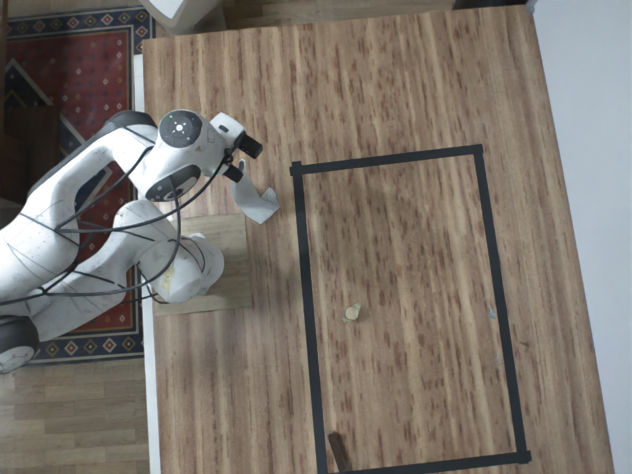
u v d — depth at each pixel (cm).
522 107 135.1
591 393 122.8
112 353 195.2
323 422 122.5
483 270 128.1
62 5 220.5
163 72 137.8
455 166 132.6
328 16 218.0
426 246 129.2
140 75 138.1
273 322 126.5
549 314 126.1
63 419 191.8
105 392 193.3
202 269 111.7
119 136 74.4
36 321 79.7
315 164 133.0
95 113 211.4
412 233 129.8
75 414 192.0
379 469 120.5
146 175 73.6
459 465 120.5
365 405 123.0
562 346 124.8
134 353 195.1
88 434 190.8
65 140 209.6
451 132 134.1
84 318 84.7
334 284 127.9
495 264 128.3
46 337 82.0
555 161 132.5
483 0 156.9
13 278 66.3
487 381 123.6
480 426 121.9
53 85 213.7
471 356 124.6
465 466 120.4
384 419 122.4
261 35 139.3
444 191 131.5
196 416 123.0
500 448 121.0
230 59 138.2
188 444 122.0
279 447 121.6
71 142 209.4
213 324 126.6
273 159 133.4
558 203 130.7
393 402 123.1
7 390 193.7
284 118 135.3
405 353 124.9
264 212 129.9
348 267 128.6
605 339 119.2
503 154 133.0
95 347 195.6
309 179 132.4
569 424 121.7
